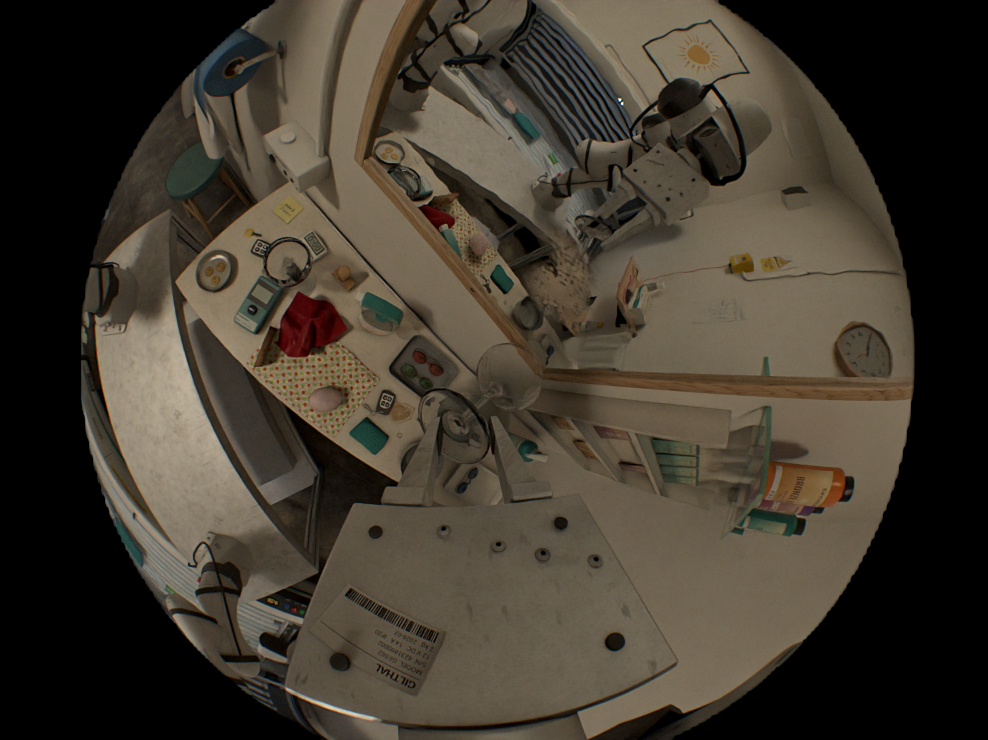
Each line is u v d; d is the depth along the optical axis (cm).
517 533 8.3
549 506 9.7
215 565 19.2
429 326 66.0
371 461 54.1
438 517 8.9
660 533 50.9
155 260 19.4
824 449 13.4
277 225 38.8
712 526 41.9
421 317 64.1
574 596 5.4
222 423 63.9
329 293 48.4
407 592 5.4
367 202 34.6
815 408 13.0
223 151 31.9
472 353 62.8
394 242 40.7
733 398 21.9
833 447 11.9
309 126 23.4
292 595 57.5
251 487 38.9
